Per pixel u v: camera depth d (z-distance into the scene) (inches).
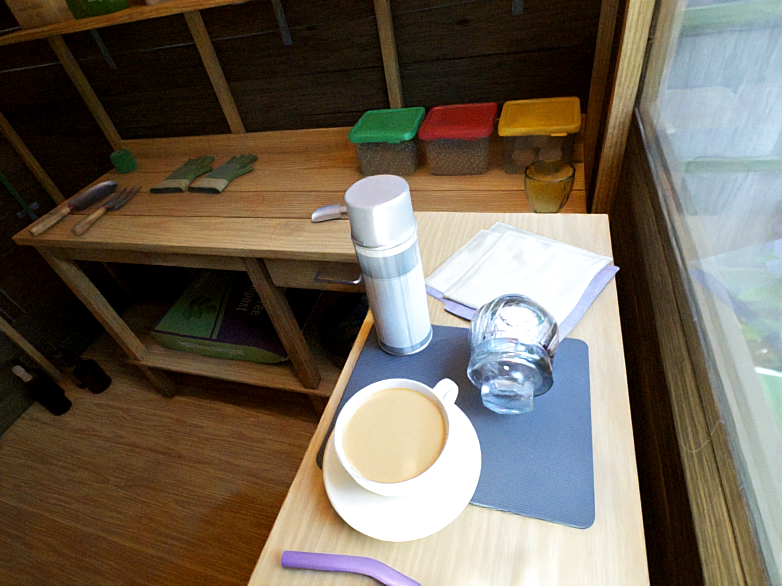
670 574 15.19
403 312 18.20
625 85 27.63
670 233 18.64
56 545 60.38
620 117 28.97
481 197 41.87
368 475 13.80
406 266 16.79
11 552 60.73
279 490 60.80
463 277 23.16
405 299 17.77
